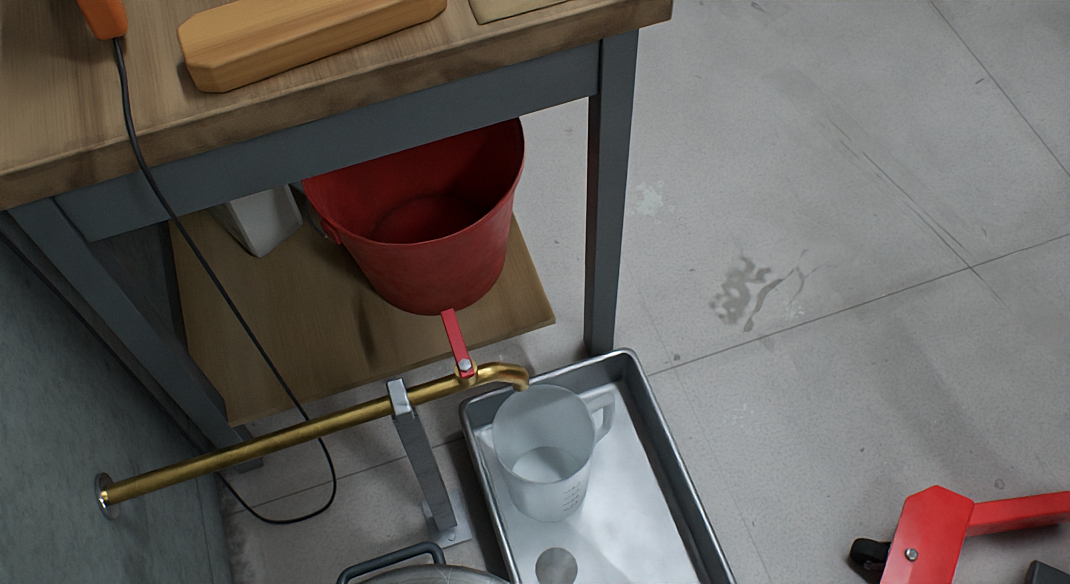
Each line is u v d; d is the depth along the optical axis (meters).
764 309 1.594
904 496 1.419
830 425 1.483
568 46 0.888
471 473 1.469
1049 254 1.625
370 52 0.840
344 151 0.963
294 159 0.948
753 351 1.555
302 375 1.368
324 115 0.858
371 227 1.472
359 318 1.413
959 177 1.717
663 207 1.711
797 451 1.464
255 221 1.402
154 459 1.211
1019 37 1.888
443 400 1.535
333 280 1.450
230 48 0.800
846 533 1.395
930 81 1.838
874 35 1.907
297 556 1.414
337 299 1.432
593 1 0.860
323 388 1.356
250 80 0.821
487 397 1.416
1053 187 1.697
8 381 0.855
